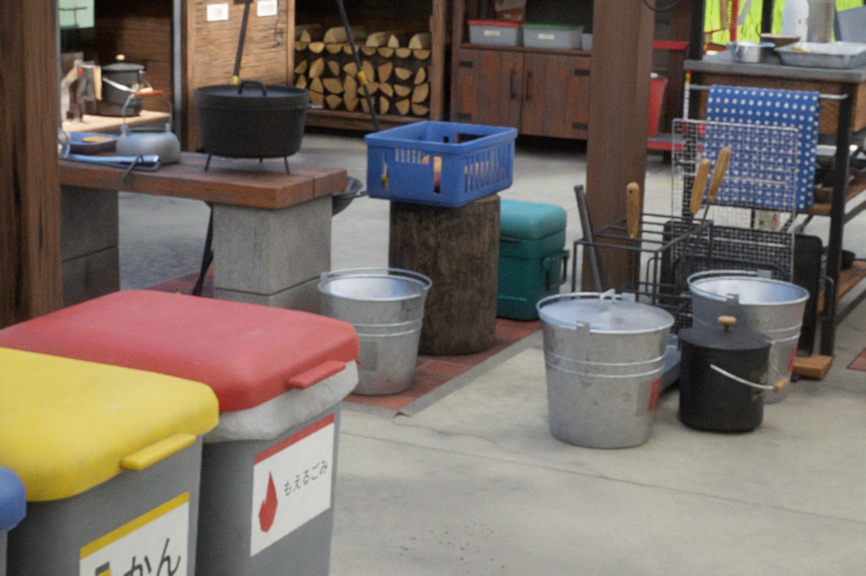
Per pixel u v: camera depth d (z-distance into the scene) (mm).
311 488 2197
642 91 4201
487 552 2961
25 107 2297
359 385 3823
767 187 4179
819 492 3312
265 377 2017
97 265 4273
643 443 3583
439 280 4134
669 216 4105
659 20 7585
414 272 3954
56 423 1748
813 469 3446
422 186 4043
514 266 4509
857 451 3569
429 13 8051
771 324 3821
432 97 7651
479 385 3977
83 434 1737
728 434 3660
